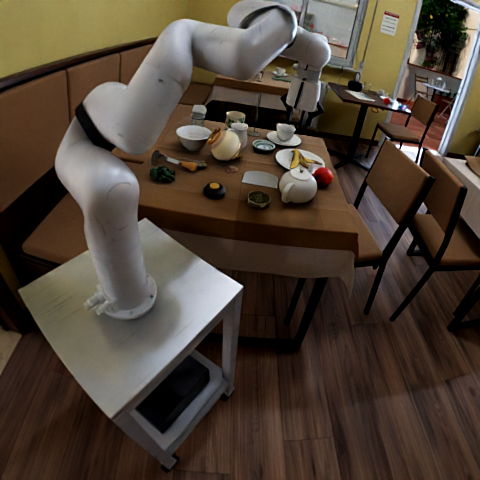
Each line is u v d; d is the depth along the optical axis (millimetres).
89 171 333
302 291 1438
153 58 382
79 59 1061
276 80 2556
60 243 782
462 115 3772
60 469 388
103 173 336
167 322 449
